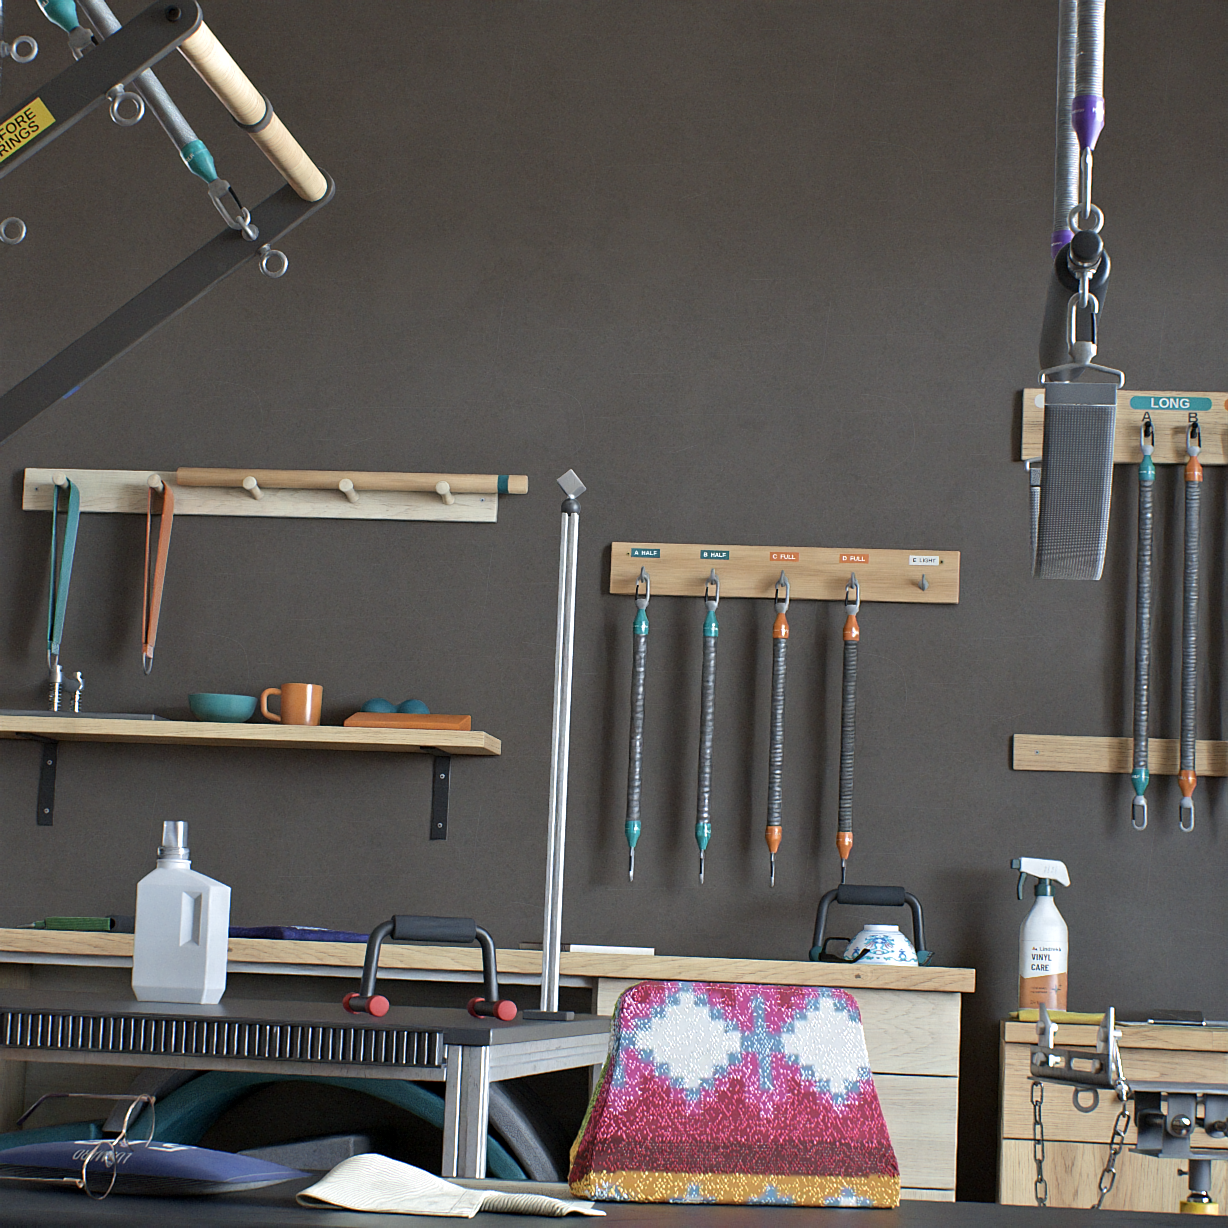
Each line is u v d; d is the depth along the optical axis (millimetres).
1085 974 5103
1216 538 5164
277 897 5267
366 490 5316
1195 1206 3624
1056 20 5298
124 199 5445
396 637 5298
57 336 5429
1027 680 5170
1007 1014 5109
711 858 5193
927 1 5327
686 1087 2832
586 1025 4130
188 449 5378
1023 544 5198
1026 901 5127
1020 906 5128
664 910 5192
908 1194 4606
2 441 3163
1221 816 5109
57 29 5496
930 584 5188
